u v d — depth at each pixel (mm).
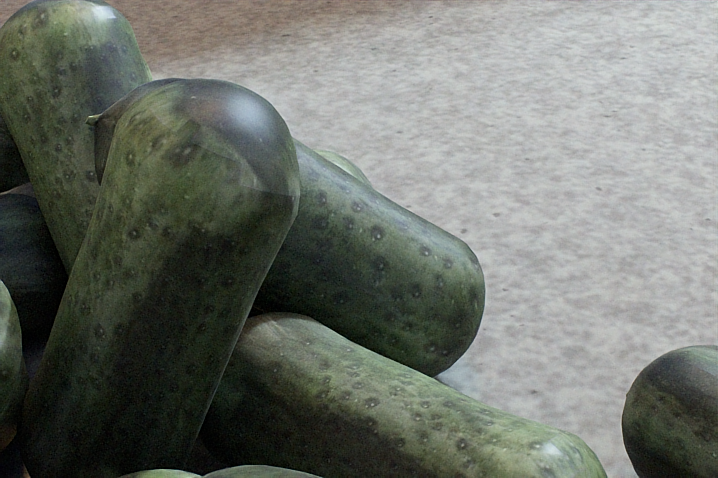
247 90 353
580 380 442
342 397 367
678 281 487
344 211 408
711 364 361
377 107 625
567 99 619
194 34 717
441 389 365
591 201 539
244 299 356
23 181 511
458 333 425
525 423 348
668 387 360
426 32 696
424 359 423
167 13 746
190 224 337
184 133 334
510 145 584
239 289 352
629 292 483
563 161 569
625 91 622
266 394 379
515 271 501
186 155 332
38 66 435
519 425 346
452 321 422
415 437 351
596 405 430
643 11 703
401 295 414
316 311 413
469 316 426
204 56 690
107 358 356
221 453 390
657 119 596
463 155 580
